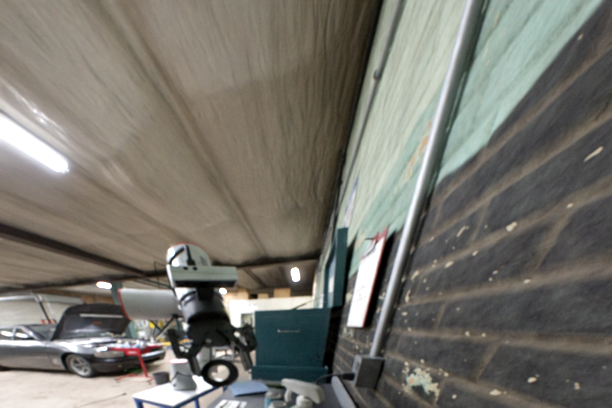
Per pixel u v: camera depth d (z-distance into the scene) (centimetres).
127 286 903.9
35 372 461.3
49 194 216.9
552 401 14.7
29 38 95.8
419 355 32.1
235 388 94.0
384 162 59.0
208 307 28.9
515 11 21.0
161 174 182.8
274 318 111.7
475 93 25.5
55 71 107.7
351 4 92.9
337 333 111.6
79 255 386.6
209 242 337.7
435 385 27.8
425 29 41.6
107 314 425.8
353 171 112.1
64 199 226.2
